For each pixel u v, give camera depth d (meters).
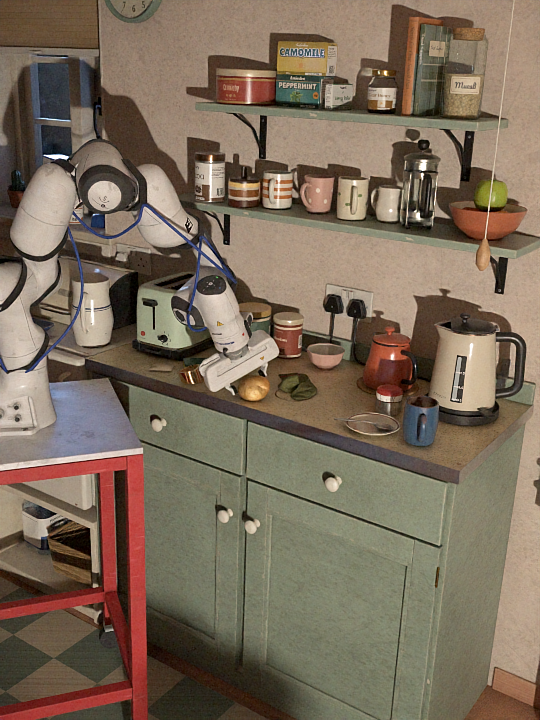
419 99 1.982
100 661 2.520
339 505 2.007
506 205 2.072
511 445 2.136
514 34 1.974
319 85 2.167
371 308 2.373
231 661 2.368
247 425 2.136
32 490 2.738
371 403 2.144
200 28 2.467
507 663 2.428
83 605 2.711
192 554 2.359
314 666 2.202
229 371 2.084
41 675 2.454
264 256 2.547
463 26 2.036
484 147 2.083
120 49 2.658
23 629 2.648
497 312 2.173
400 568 1.963
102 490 2.383
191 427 2.221
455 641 2.104
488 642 2.382
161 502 2.376
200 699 2.384
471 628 2.201
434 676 2.020
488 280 2.165
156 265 2.807
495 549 2.227
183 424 2.235
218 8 2.415
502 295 2.154
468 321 2.042
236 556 2.249
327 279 2.440
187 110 2.570
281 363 2.407
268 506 2.138
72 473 1.874
